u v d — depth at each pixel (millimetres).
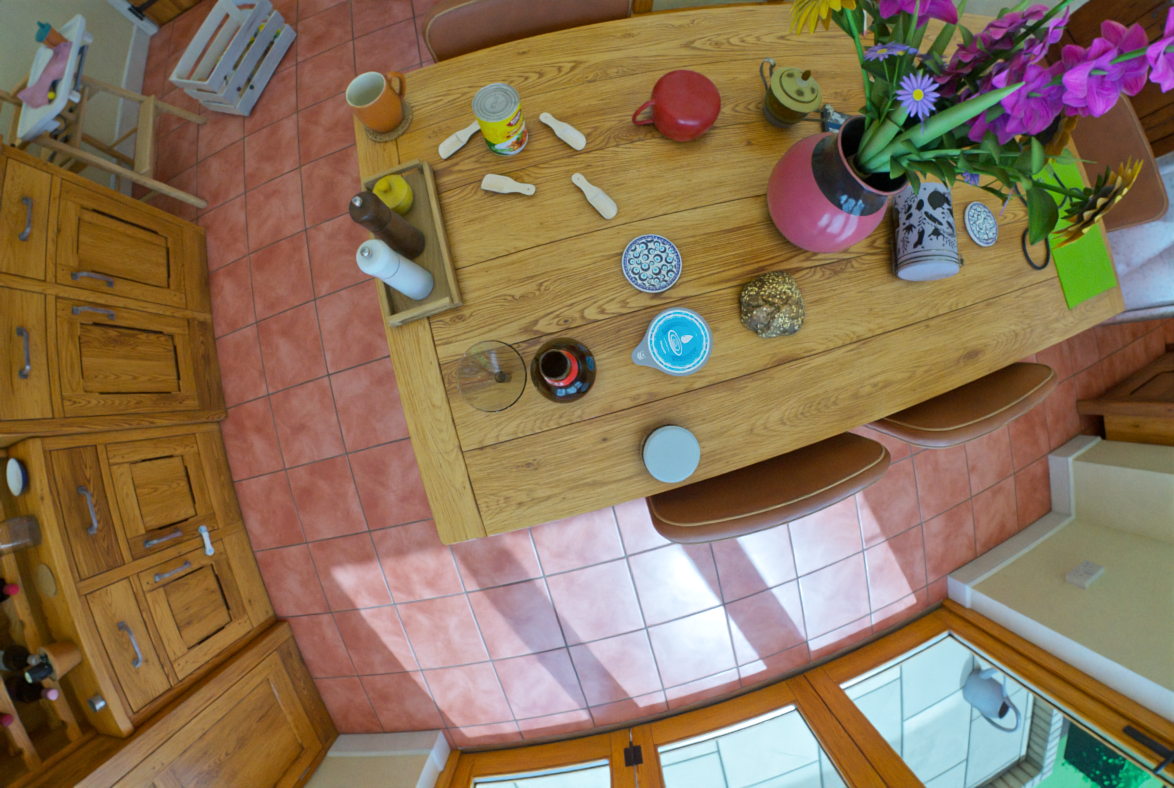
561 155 654
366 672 1354
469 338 642
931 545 1378
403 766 1164
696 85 583
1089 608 837
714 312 644
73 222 805
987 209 646
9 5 661
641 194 651
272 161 1431
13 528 620
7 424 565
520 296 644
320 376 1398
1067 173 660
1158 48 112
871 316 645
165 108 1226
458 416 637
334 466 1386
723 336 643
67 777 424
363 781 1088
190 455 1206
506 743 1340
